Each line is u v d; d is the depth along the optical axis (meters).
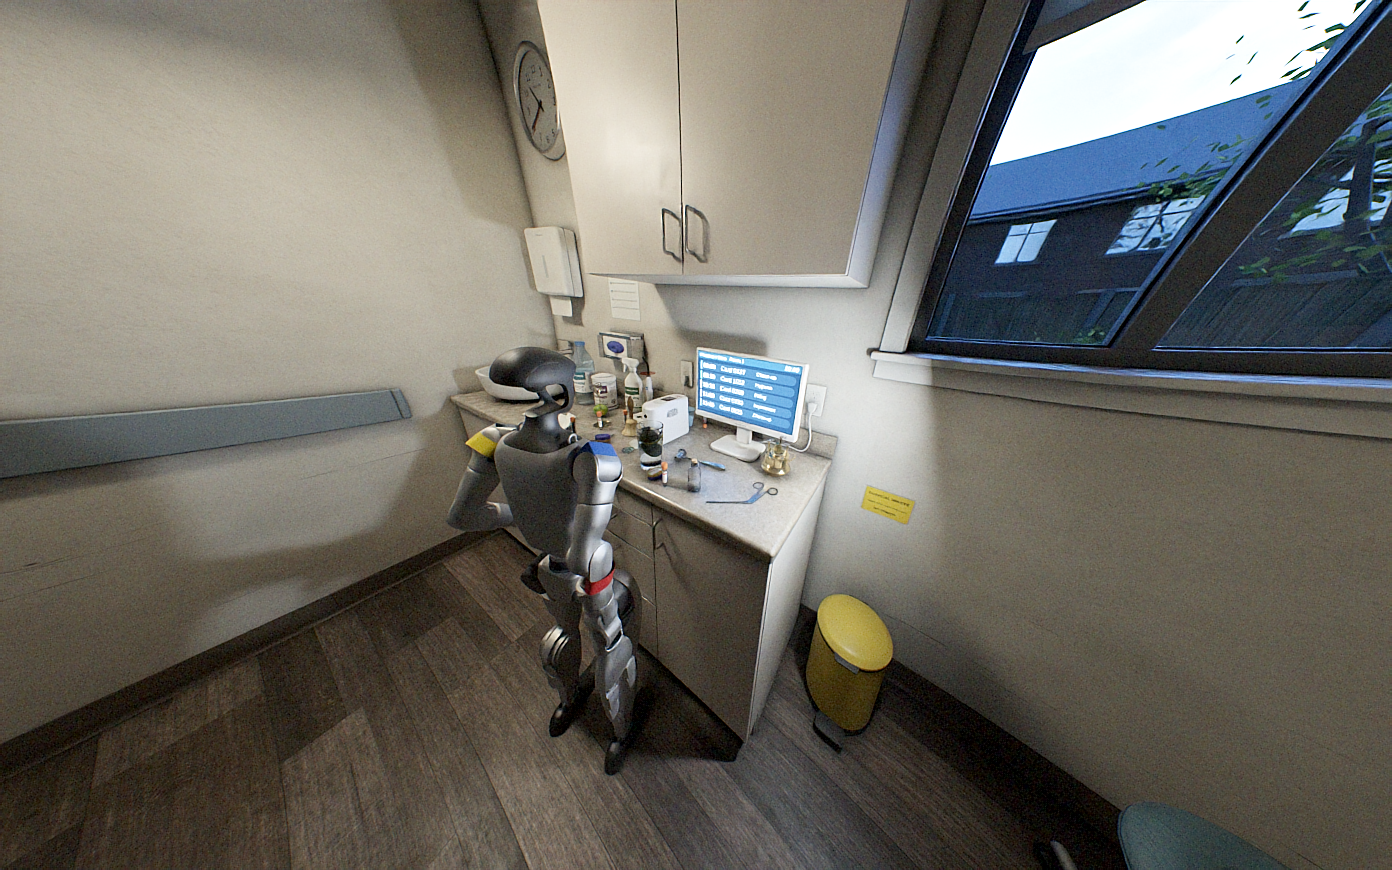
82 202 0.952
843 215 0.595
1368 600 0.670
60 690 1.115
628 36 0.730
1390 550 0.644
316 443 1.255
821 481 0.987
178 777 1.062
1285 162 0.638
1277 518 0.675
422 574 1.595
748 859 0.874
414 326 1.367
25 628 1.053
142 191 0.987
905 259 0.809
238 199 1.063
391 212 1.263
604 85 0.799
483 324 1.551
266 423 1.155
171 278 1.024
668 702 1.133
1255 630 0.738
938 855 0.918
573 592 0.747
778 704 1.146
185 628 1.201
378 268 1.263
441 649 1.285
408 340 1.363
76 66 0.937
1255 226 0.660
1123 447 0.727
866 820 0.945
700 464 0.995
